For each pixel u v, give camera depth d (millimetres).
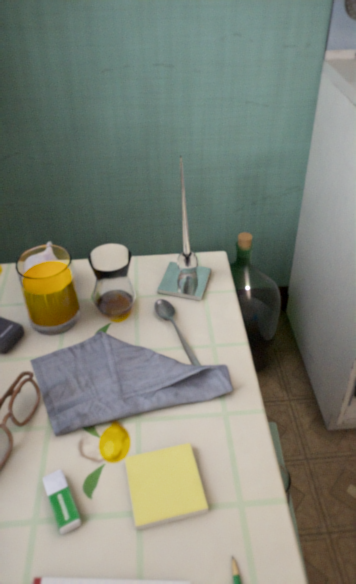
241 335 703
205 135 1445
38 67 1299
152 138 1438
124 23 1254
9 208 1535
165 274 799
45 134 1406
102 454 564
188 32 1278
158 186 1530
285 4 1257
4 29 1241
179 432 584
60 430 578
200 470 548
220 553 481
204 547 486
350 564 1196
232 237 1663
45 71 1307
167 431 586
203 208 1588
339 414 1371
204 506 508
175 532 497
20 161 1448
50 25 1243
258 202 1591
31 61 1289
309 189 1518
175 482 528
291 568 470
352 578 1172
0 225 1567
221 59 1323
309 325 1590
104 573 469
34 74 1309
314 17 1280
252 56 1325
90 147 1439
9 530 501
